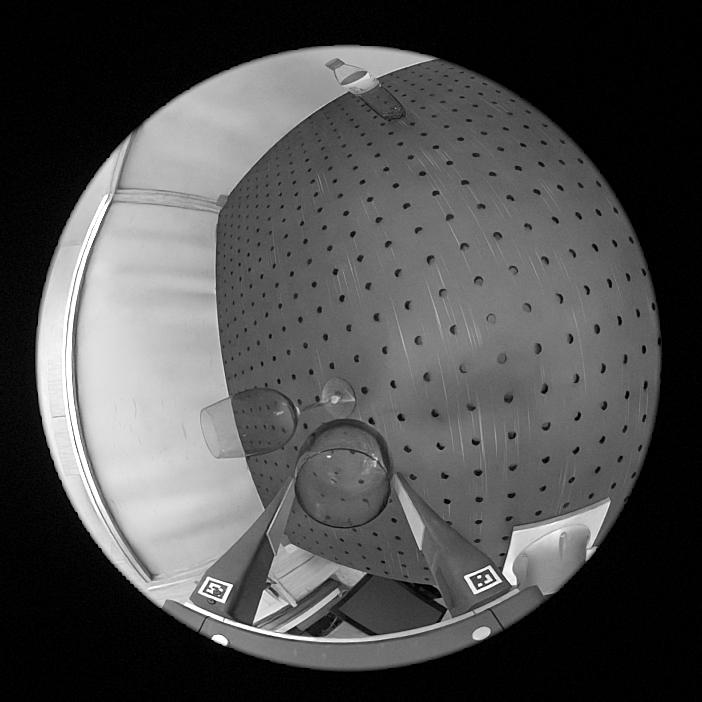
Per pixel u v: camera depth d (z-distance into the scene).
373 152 0.309
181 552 0.336
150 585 0.149
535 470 0.207
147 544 0.259
